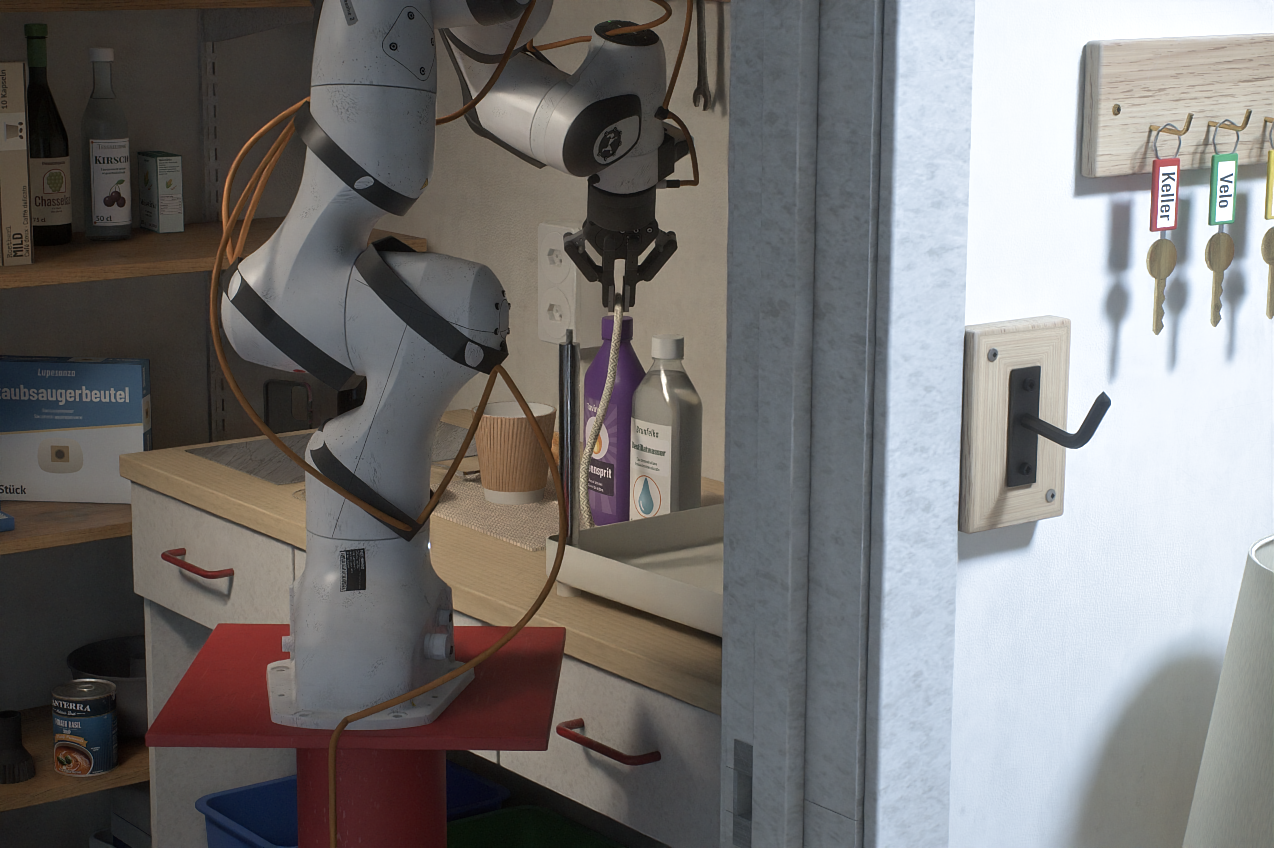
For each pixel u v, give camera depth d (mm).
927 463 1467
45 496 3595
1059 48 1494
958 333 1464
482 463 3106
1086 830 1623
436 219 3723
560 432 2679
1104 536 1588
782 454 1488
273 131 3928
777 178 1463
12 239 3391
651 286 3329
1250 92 1580
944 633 1498
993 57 1463
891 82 1407
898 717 1486
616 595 2620
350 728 2176
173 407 3902
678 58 2693
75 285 3772
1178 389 1607
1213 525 1649
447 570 2812
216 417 3936
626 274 2871
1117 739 1626
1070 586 1576
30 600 3812
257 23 3686
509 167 3558
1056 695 1585
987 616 1536
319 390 4052
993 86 1467
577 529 2700
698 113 3209
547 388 3546
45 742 3669
